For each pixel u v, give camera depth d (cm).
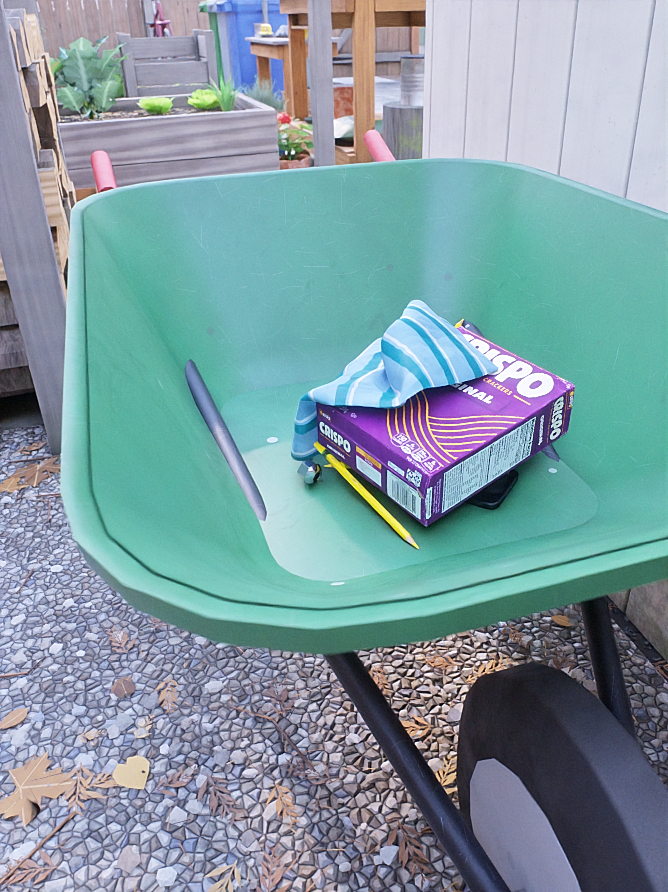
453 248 105.0
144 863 76.7
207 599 28.4
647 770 47.5
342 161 339.9
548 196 93.6
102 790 84.1
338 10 309.0
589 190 87.6
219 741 89.6
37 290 132.0
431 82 136.3
